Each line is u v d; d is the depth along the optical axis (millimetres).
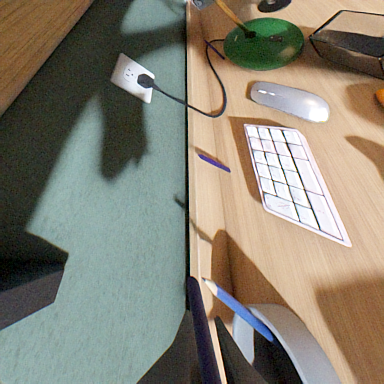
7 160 156
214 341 176
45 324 129
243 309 152
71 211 170
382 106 216
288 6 405
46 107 197
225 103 373
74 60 249
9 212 143
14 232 140
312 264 188
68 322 137
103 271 165
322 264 183
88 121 222
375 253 167
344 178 205
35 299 120
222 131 346
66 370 126
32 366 118
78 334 138
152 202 229
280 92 293
